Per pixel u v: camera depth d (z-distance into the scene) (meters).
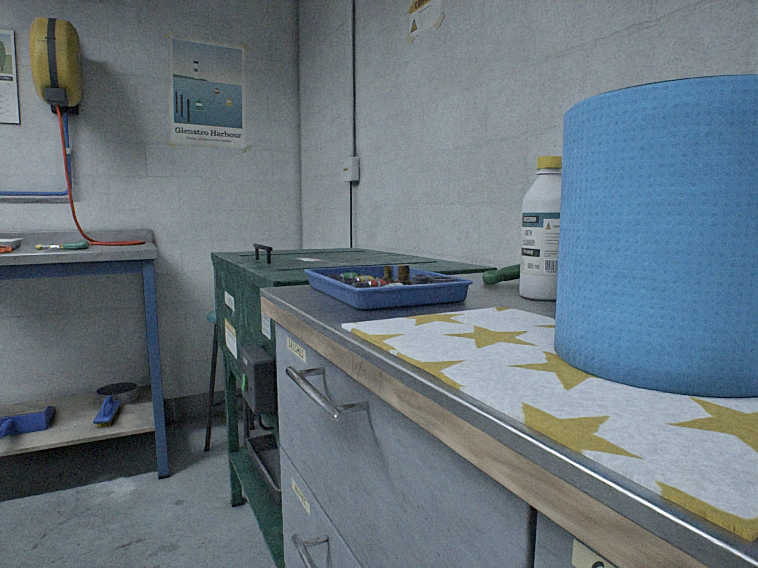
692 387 0.305
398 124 1.600
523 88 1.088
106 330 2.202
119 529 1.555
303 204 2.524
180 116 2.240
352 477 0.549
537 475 0.259
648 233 0.309
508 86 1.131
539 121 1.053
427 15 1.406
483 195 1.238
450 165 1.356
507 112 1.140
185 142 2.263
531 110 1.071
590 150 0.340
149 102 2.174
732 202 0.285
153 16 2.138
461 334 0.475
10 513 1.620
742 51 0.687
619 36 0.865
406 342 0.447
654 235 0.307
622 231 0.321
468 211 1.297
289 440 0.782
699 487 0.205
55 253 1.610
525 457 0.266
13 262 1.556
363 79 1.811
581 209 0.352
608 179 0.328
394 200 1.656
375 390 0.434
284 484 0.831
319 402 0.502
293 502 0.787
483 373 0.361
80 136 2.066
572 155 0.363
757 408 0.287
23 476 1.862
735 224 0.286
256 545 1.491
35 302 2.060
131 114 2.147
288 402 0.772
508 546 0.313
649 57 0.817
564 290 0.378
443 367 0.371
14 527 1.546
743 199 0.283
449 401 0.328
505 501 0.314
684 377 0.306
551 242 0.667
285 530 0.849
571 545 0.265
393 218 1.670
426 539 0.408
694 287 0.298
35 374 2.090
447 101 1.349
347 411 0.486
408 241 1.589
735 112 0.279
